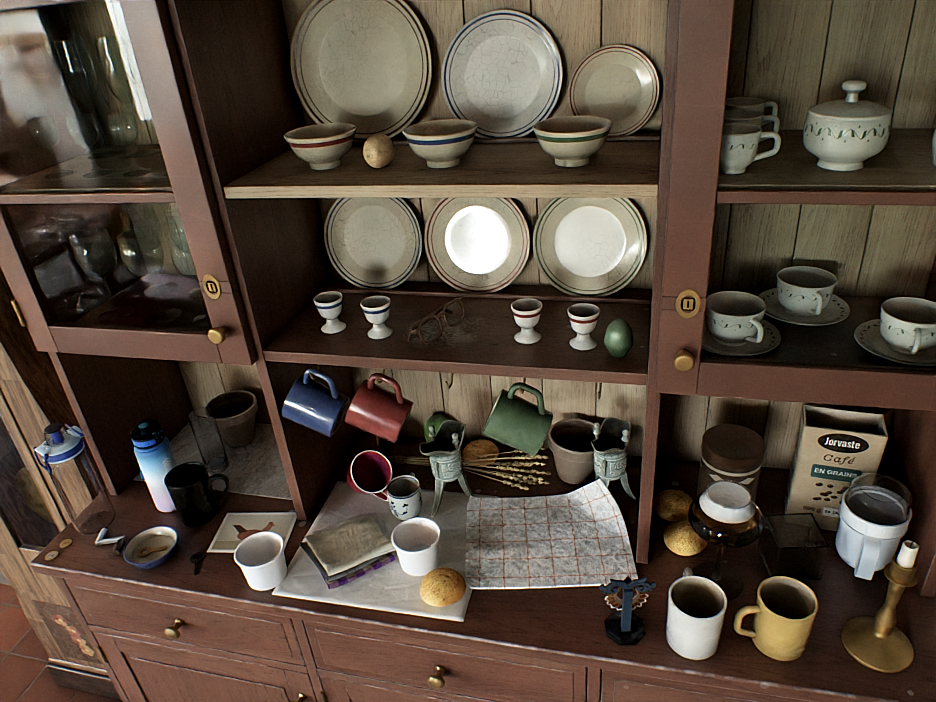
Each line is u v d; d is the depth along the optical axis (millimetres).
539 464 1436
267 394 1198
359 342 1150
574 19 1052
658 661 1020
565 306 1206
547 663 1099
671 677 1016
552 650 1052
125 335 1181
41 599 1850
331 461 1434
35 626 1936
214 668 1358
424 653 1161
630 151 1010
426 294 1285
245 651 1298
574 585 1153
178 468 1353
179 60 929
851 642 1009
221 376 1603
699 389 966
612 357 1046
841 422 1168
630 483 1363
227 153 1024
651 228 1186
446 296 1278
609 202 1173
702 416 1347
